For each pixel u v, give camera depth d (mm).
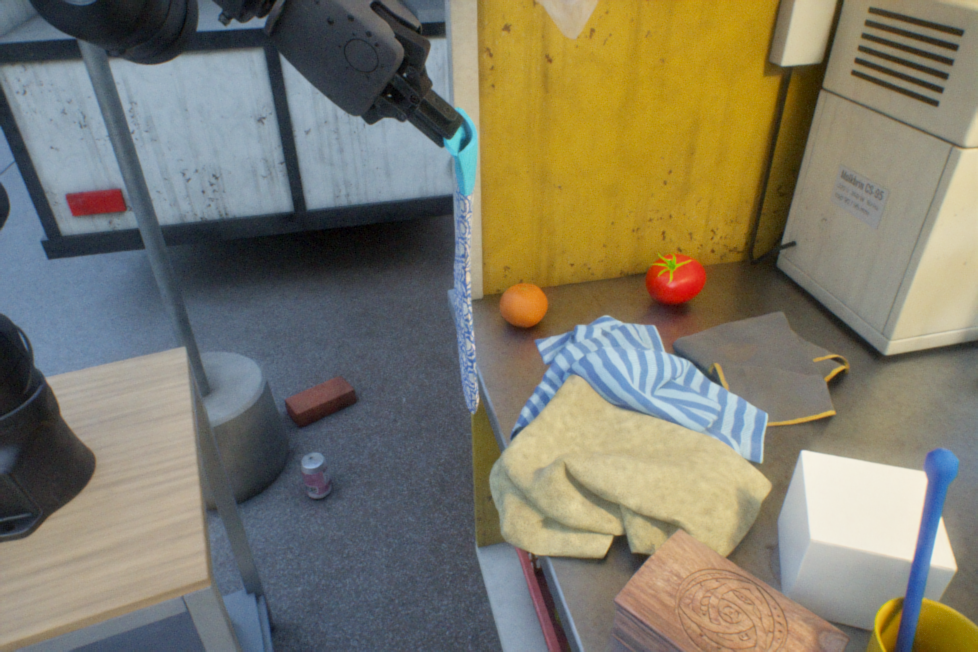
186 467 868
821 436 751
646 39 850
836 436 750
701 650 497
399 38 562
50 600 713
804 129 973
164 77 2061
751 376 800
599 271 1026
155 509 812
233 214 2338
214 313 2532
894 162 798
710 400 756
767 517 660
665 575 544
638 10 829
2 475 752
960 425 762
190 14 629
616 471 638
